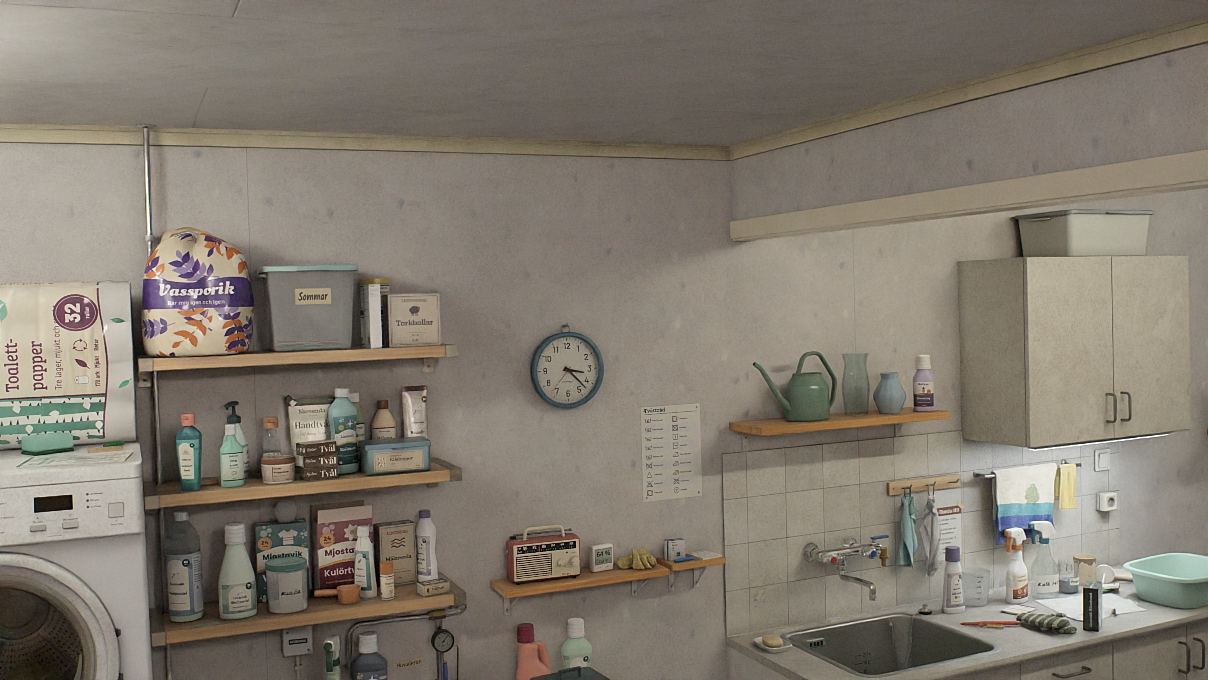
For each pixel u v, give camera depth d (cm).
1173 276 390.3
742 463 355.3
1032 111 235.8
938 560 380.6
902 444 381.5
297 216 298.2
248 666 294.3
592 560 327.0
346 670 305.1
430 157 313.0
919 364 366.0
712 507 351.9
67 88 229.4
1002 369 373.3
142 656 223.7
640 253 340.3
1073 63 223.4
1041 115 233.6
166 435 285.3
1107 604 369.1
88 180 276.8
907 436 382.3
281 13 177.9
